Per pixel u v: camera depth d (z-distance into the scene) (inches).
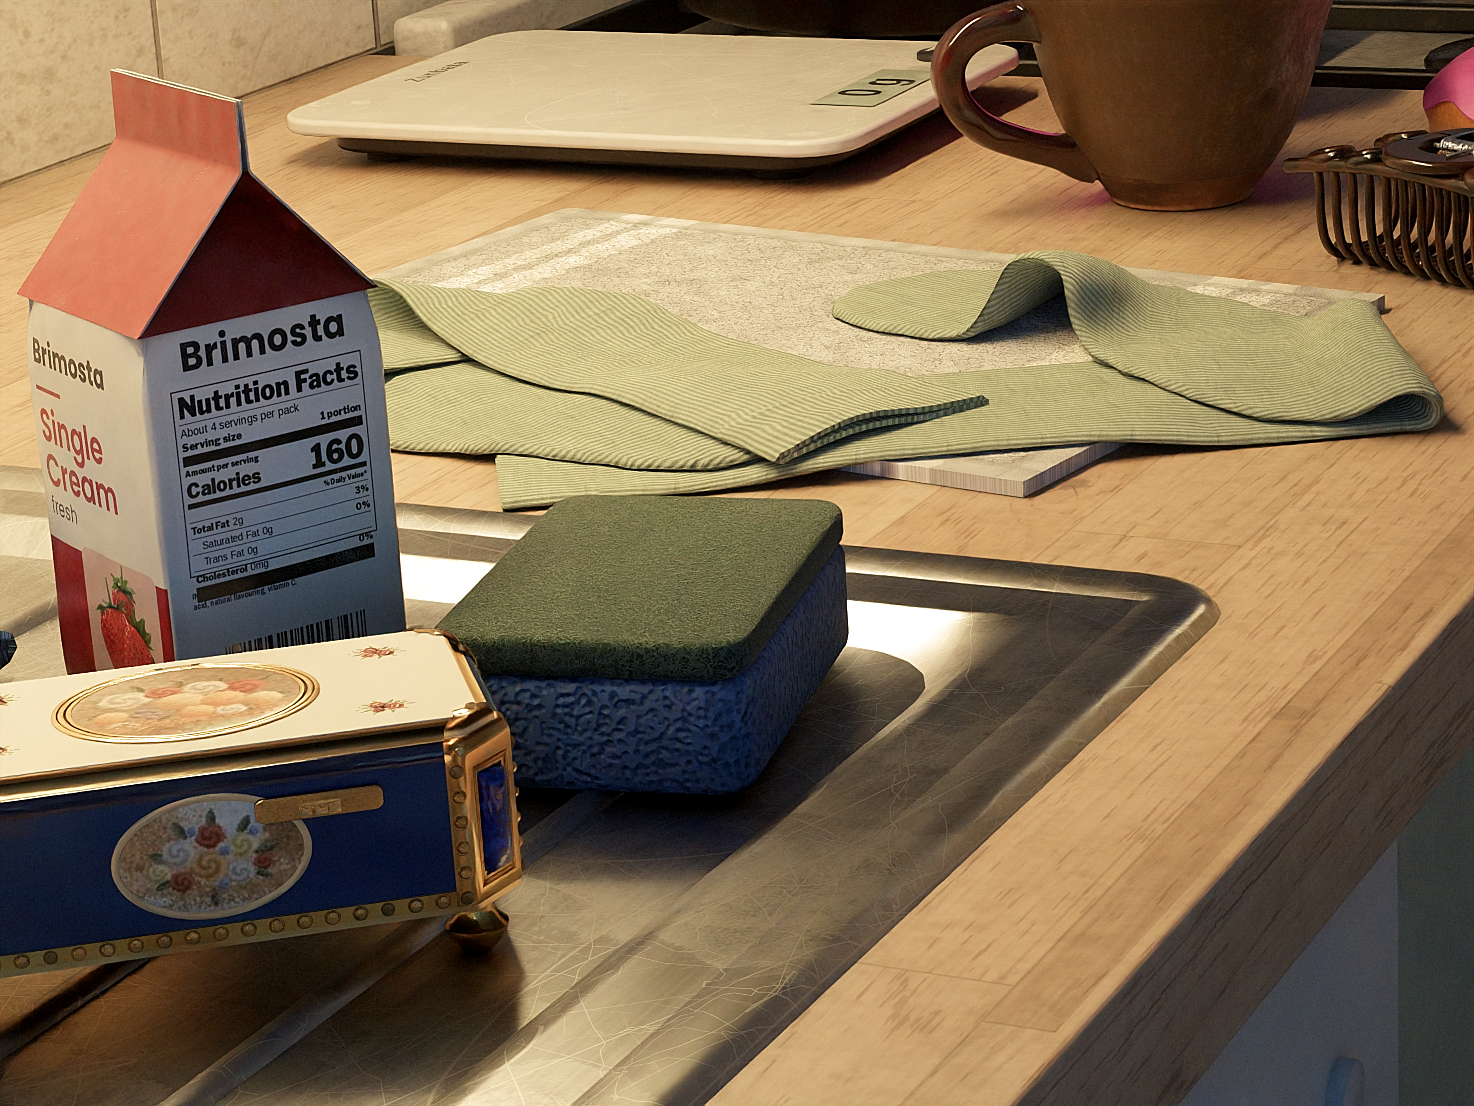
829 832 27.80
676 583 30.07
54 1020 26.04
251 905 25.98
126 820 25.62
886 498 35.86
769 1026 24.76
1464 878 37.21
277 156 52.82
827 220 47.02
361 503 30.55
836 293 42.81
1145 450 36.83
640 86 52.34
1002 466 36.05
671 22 64.15
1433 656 31.21
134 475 29.65
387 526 30.75
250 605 30.14
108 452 29.94
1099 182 48.12
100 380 29.75
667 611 29.43
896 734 29.64
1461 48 58.48
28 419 40.42
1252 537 34.06
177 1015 26.04
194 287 29.45
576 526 31.67
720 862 28.04
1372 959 33.33
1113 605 32.24
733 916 26.44
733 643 28.72
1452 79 46.37
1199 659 31.11
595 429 37.63
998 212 46.87
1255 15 44.56
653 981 25.49
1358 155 42.33
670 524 31.56
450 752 25.98
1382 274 42.79
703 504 32.04
